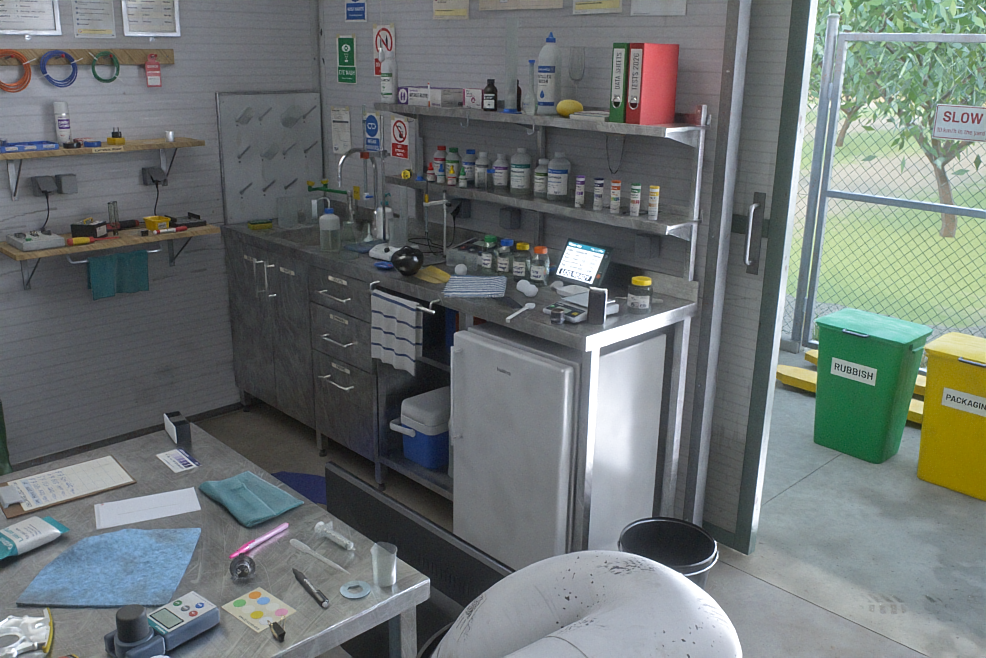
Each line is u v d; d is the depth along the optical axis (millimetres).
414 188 3700
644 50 2539
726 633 444
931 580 2925
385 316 3063
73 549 1517
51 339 3544
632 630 430
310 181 4073
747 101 2708
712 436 3049
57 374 3592
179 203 3795
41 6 3238
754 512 2985
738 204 2801
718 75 2645
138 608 1285
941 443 3527
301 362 3671
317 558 1560
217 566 1528
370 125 3920
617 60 2612
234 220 3976
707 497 3115
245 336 3992
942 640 2618
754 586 2886
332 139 4152
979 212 4296
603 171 3033
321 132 4207
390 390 3406
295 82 4052
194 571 1512
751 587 2880
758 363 2854
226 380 4151
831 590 2867
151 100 3610
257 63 3900
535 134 3227
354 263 3284
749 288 2831
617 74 2622
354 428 3472
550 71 2946
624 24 2852
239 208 3980
